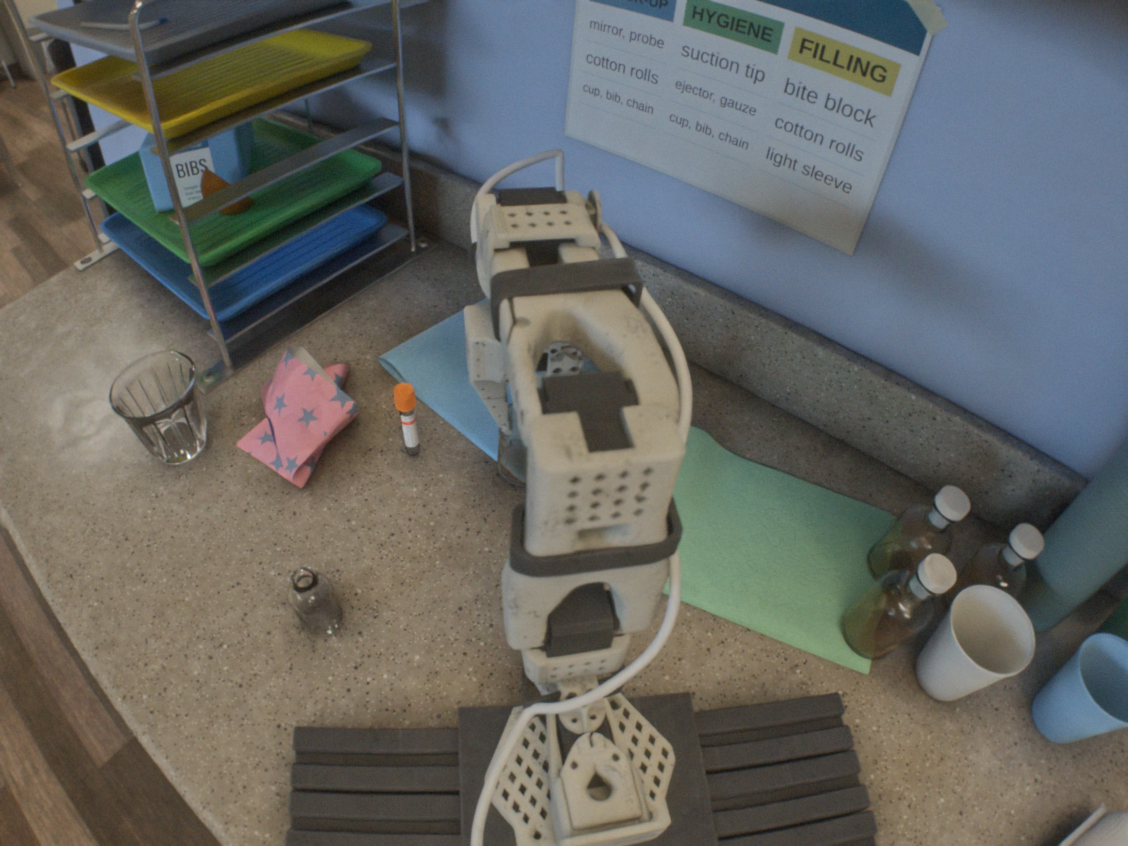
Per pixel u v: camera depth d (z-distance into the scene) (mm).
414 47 695
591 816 290
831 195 517
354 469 573
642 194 636
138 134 1331
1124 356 425
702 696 452
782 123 507
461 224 791
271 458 569
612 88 583
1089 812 381
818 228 542
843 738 392
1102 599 510
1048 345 465
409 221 772
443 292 754
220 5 583
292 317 706
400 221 858
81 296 726
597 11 542
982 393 528
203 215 543
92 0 595
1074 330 444
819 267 565
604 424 231
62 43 1390
